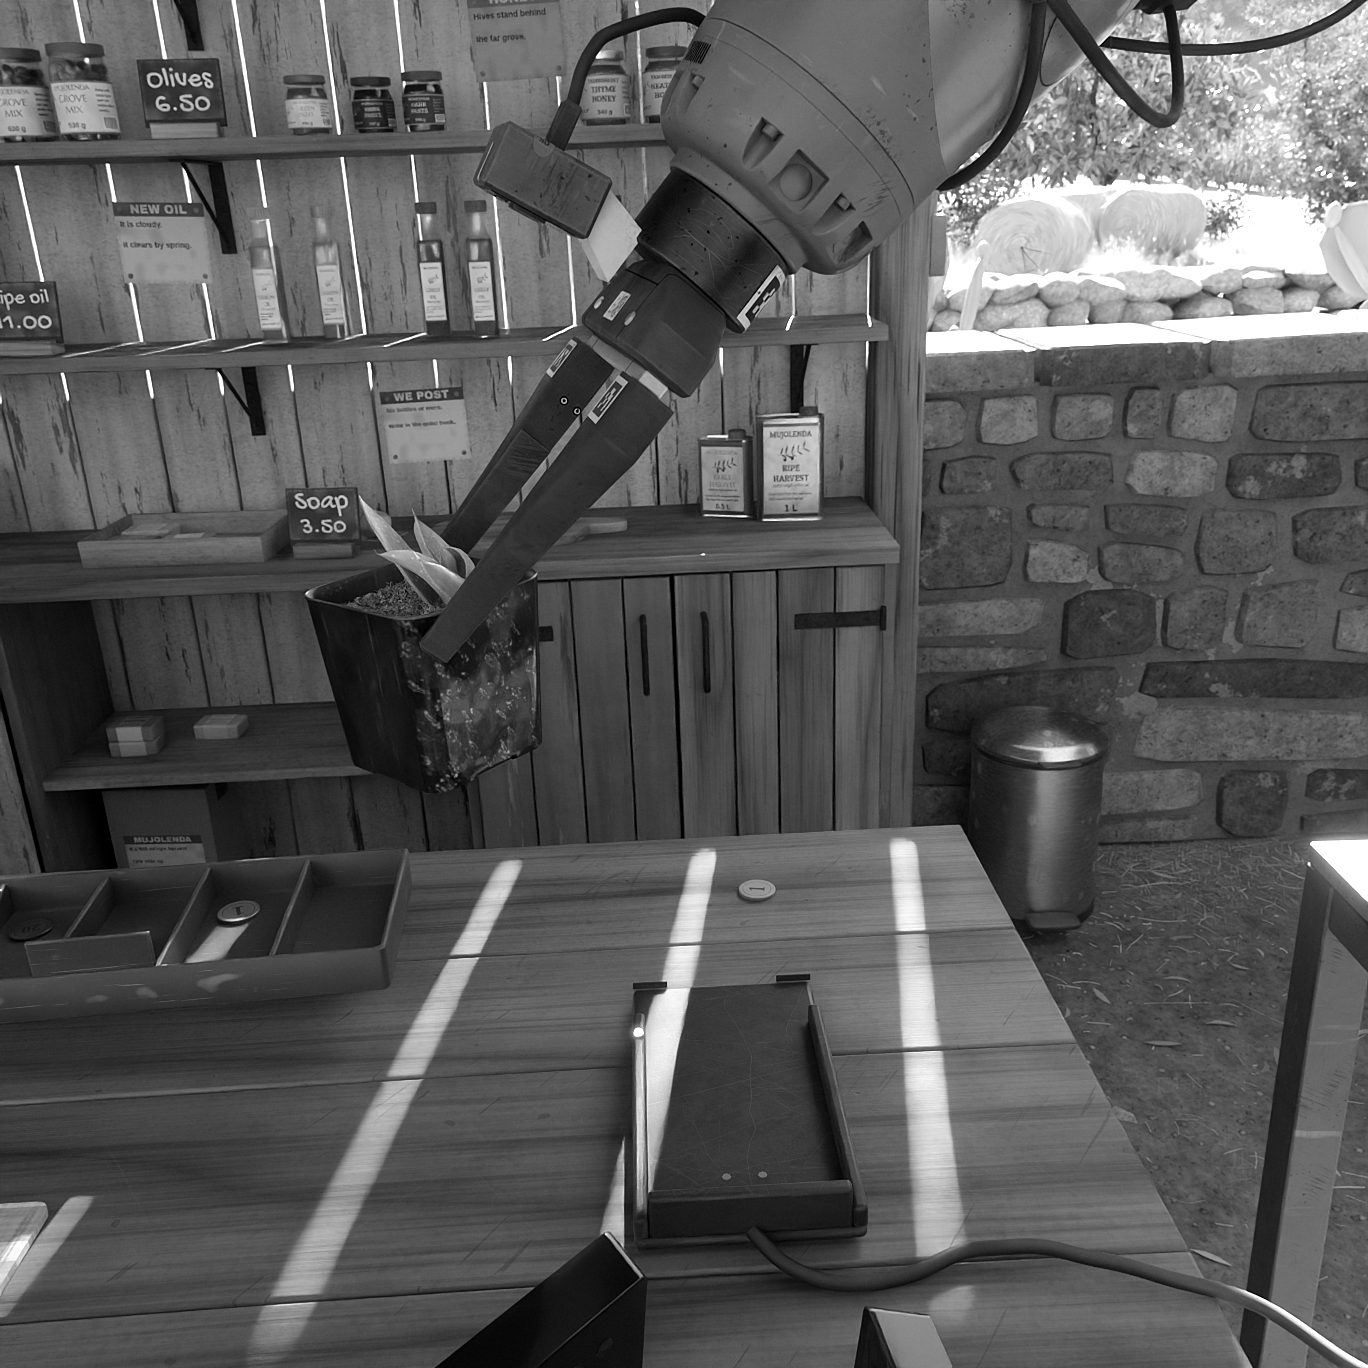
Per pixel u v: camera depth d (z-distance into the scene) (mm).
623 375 448
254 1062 671
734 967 735
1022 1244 526
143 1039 694
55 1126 632
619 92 2010
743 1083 625
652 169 2199
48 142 1932
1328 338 2374
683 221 466
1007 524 2484
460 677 494
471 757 511
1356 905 859
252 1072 663
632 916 792
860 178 450
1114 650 2582
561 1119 620
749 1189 530
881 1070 645
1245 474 2471
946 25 428
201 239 2211
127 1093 653
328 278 2126
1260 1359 1046
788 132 439
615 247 474
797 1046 651
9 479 2345
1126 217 21570
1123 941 2408
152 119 1971
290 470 2357
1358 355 2386
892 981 717
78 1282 539
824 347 2314
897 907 790
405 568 515
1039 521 2482
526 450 547
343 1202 574
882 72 433
